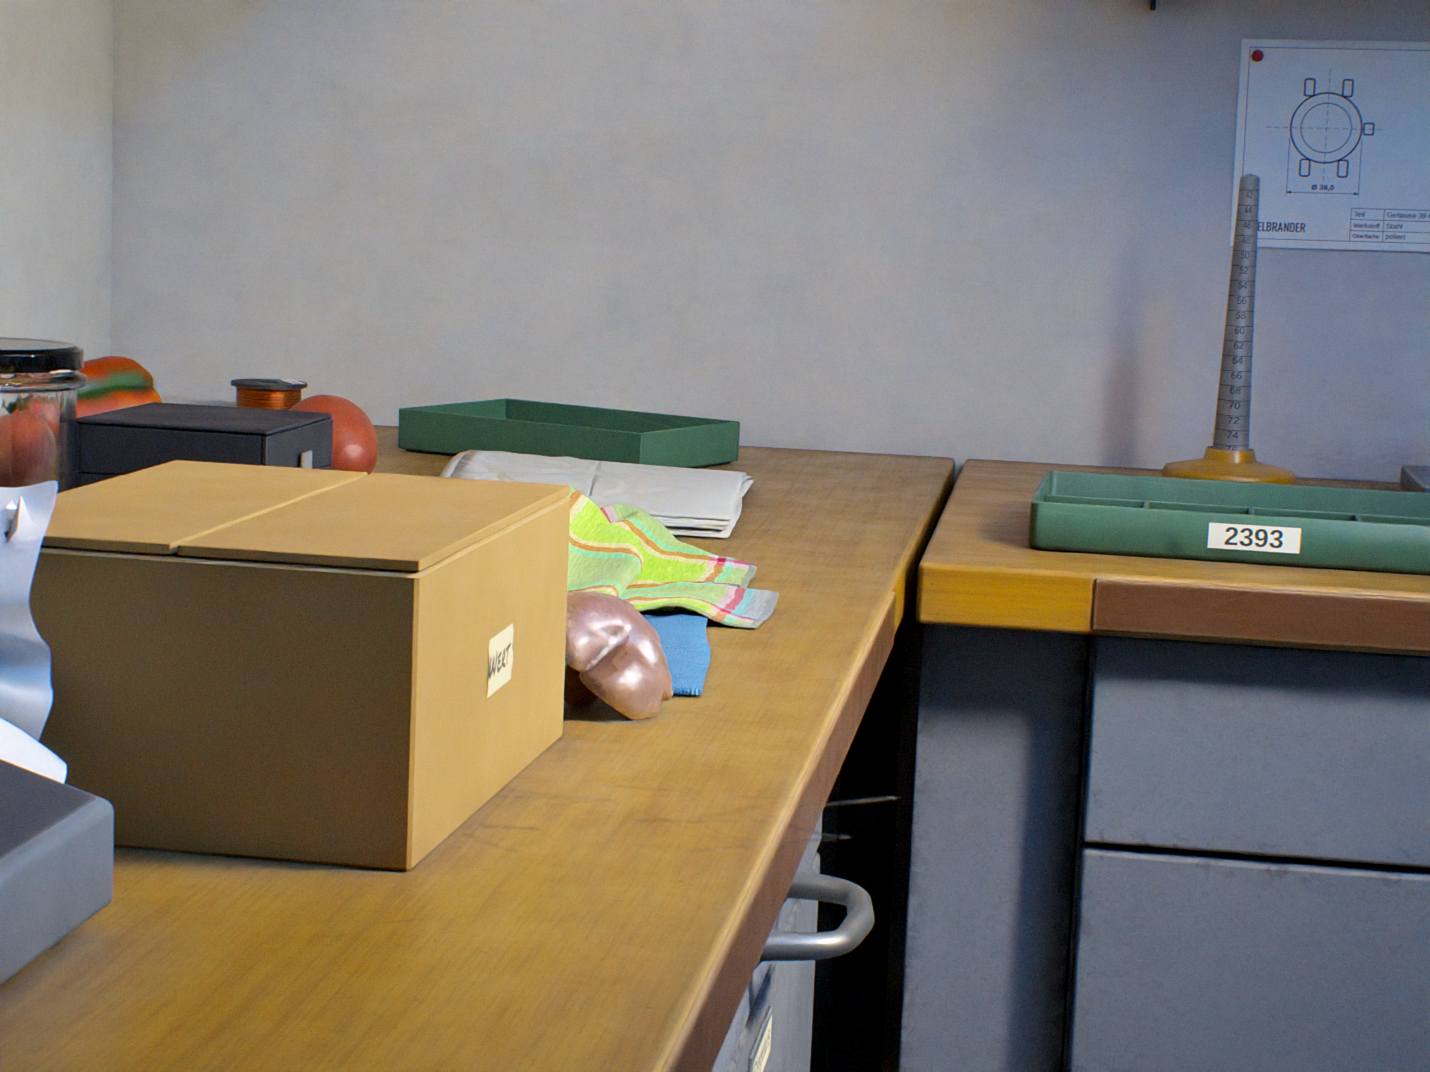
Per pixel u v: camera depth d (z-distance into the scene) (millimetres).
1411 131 1952
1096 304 1999
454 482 985
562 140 2036
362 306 2073
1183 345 1995
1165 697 1510
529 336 2059
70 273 2013
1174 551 1535
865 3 1992
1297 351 1985
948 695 1561
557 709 995
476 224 2053
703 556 1405
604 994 703
